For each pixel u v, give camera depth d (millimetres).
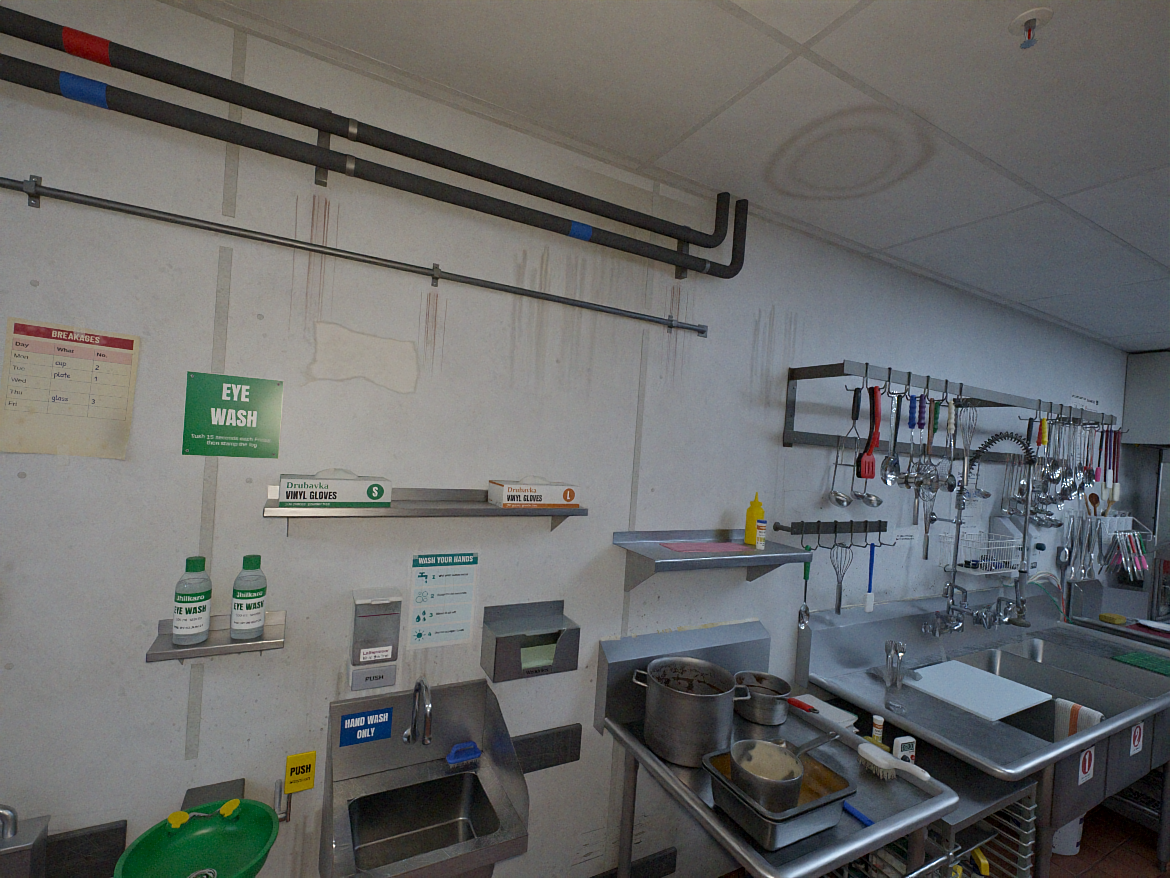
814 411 2270
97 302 1163
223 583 1293
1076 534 3327
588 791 1808
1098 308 2892
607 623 1818
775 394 2156
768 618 2187
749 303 2070
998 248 2198
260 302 1306
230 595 1300
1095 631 3133
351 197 1393
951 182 1715
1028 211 1869
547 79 1362
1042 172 1620
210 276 1257
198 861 1156
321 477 1305
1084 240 2066
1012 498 2973
